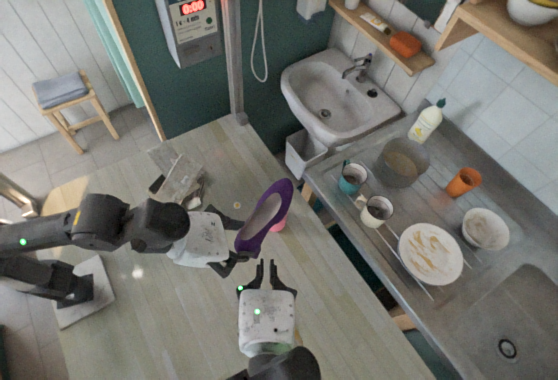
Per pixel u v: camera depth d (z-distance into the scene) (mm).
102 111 2016
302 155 2255
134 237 452
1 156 2161
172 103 1355
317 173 1131
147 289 936
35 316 1685
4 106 1943
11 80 1851
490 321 1081
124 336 873
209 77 1354
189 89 1345
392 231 1038
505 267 988
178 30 987
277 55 1475
